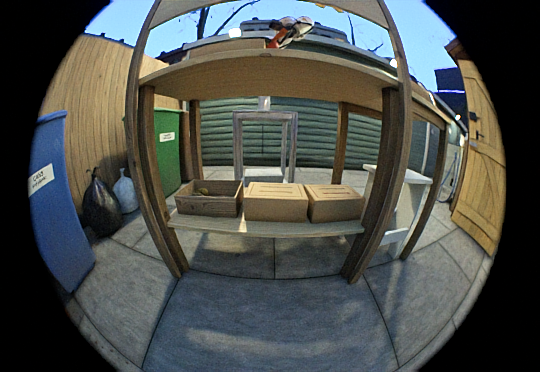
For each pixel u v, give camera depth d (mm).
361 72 258
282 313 415
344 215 499
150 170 382
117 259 476
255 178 1185
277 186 586
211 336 296
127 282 381
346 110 627
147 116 329
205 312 389
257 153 2481
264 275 600
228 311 412
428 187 1690
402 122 274
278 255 724
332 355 213
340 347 236
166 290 436
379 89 327
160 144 1093
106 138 838
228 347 266
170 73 271
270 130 2335
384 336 203
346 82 358
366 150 2375
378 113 624
